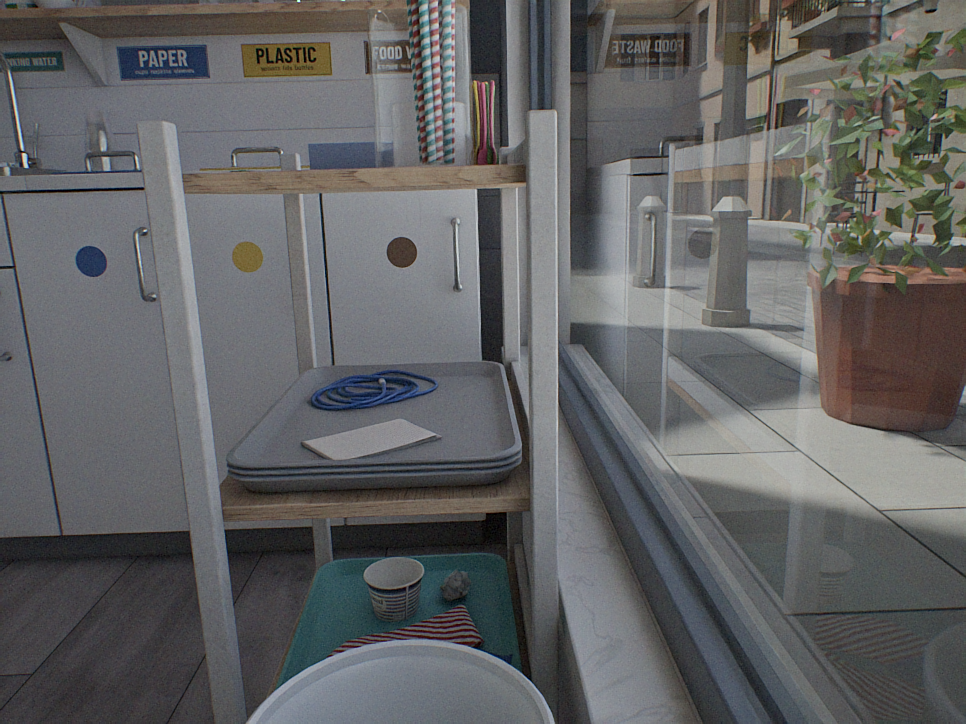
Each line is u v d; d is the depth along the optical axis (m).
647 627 0.645
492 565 1.116
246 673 1.298
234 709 0.686
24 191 1.550
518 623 0.982
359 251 1.528
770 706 0.474
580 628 0.646
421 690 0.587
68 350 1.562
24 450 1.612
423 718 0.593
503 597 1.020
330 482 0.681
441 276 1.544
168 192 0.575
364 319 1.562
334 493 0.686
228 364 1.578
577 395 1.210
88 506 1.647
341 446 0.754
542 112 0.568
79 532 1.661
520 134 1.735
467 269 1.542
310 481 0.679
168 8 1.685
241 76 1.935
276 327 1.561
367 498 0.673
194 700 1.231
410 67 1.939
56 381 1.578
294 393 0.936
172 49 1.915
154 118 1.954
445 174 0.600
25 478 1.628
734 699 0.481
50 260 1.517
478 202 2.057
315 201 1.502
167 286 0.592
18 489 1.633
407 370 1.051
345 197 1.502
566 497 0.924
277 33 1.908
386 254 1.531
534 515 0.647
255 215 1.506
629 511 0.767
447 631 0.952
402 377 1.046
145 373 1.578
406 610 0.988
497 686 0.555
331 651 0.928
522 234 1.790
